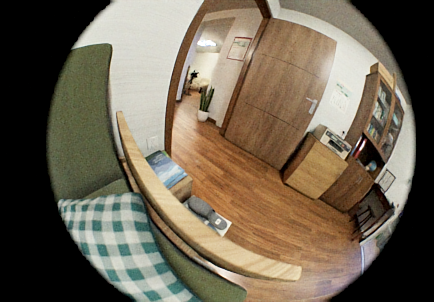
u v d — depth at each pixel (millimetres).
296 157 1183
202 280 89
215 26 1806
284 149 1243
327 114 980
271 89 1096
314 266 245
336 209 882
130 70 248
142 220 124
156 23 176
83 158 92
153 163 517
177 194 487
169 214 123
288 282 183
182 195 545
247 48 1251
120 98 277
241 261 89
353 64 467
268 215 722
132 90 315
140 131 466
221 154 1260
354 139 672
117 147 353
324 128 819
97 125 134
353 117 753
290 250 438
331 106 916
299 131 1090
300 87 926
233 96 1391
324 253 332
